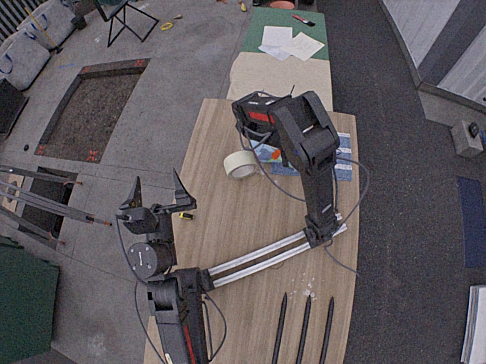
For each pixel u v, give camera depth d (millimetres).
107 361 1195
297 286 618
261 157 755
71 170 1806
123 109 2025
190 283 486
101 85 2387
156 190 1688
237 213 706
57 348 1195
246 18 2503
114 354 1222
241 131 609
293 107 342
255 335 570
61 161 1855
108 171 1775
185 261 658
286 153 380
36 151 1945
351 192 713
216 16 2565
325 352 525
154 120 1939
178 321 342
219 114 848
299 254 652
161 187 1697
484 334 938
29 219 1768
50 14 2284
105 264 1484
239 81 1233
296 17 1471
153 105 2009
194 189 742
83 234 1575
